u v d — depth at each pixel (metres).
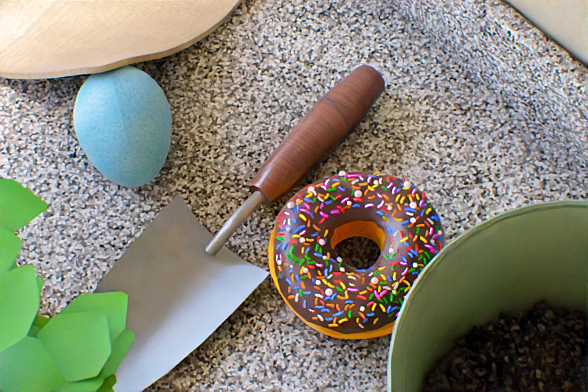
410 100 0.941
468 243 0.772
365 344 0.859
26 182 0.912
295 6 0.977
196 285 0.875
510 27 0.884
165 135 0.884
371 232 0.868
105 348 0.601
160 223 0.871
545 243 0.800
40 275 0.881
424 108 0.938
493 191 0.909
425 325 0.785
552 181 0.913
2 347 0.570
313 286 0.831
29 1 0.971
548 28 0.883
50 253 0.888
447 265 0.767
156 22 0.959
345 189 0.858
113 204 0.904
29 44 0.946
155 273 0.871
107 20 0.962
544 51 0.875
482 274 0.804
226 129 0.931
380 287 0.826
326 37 0.965
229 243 0.891
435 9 0.934
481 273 0.802
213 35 0.966
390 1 0.972
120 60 0.887
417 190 0.858
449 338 0.835
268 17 0.973
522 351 0.837
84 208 0.903
